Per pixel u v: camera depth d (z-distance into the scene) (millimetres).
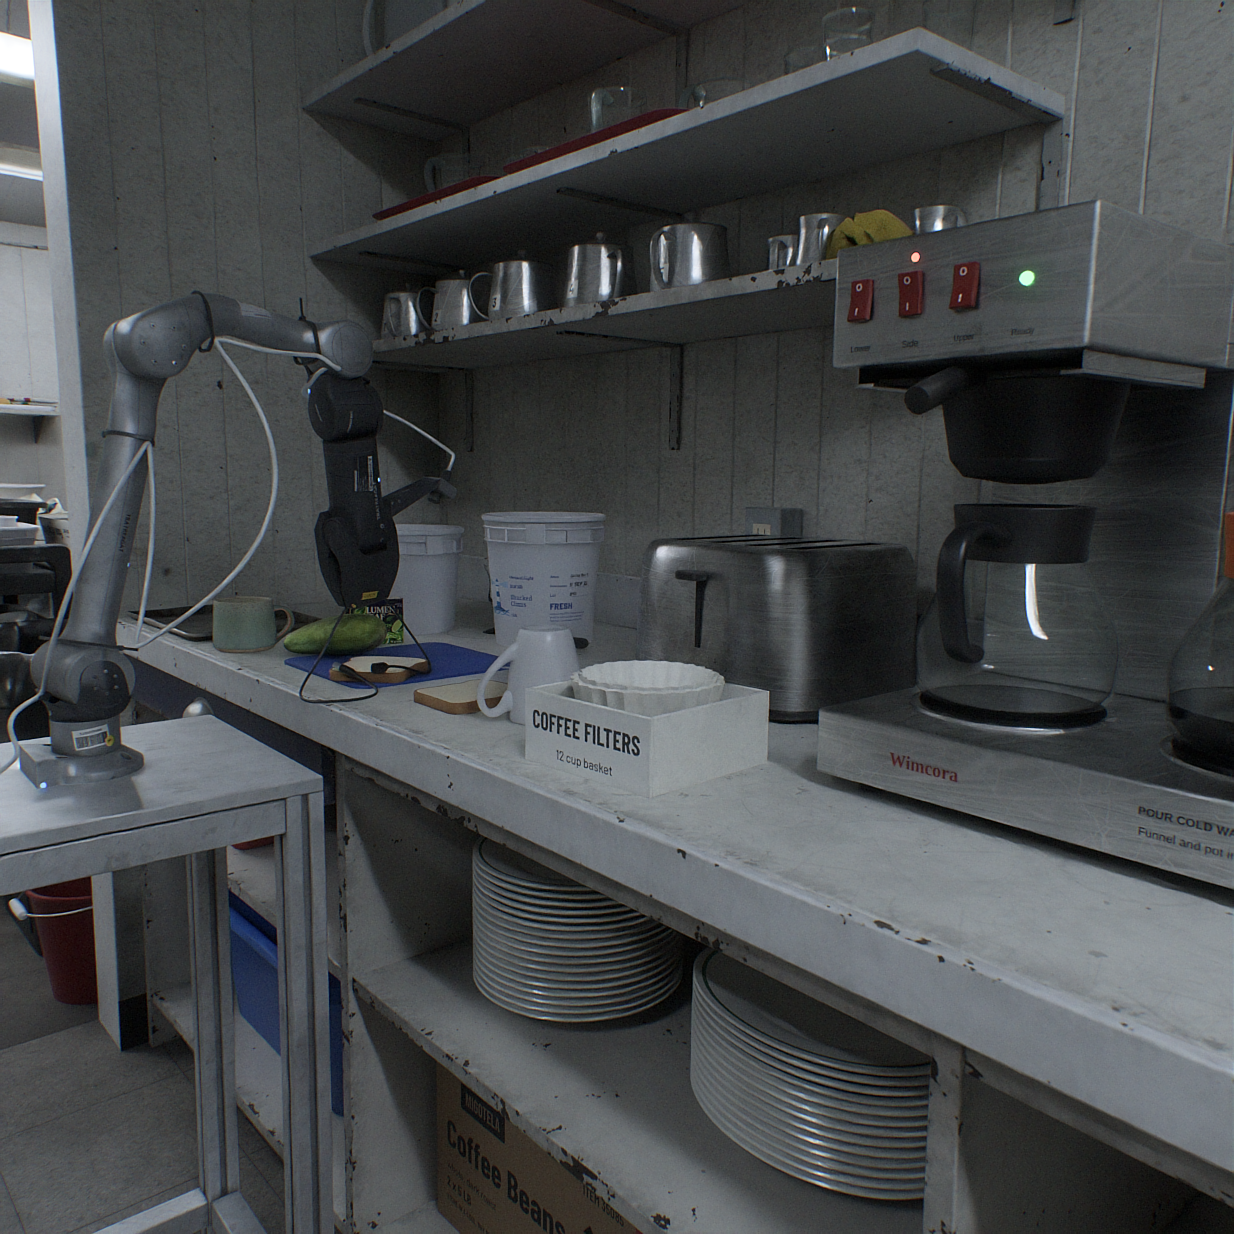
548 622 1600
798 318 1401
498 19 1598
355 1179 1359
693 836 796
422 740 1071
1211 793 681
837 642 1147
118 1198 1605
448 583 1760
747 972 1075
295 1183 1138
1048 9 1209
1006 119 1214
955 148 1308
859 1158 904
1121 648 972
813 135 1272
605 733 917
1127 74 1150
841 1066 894
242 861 1696
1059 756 764
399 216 1772
